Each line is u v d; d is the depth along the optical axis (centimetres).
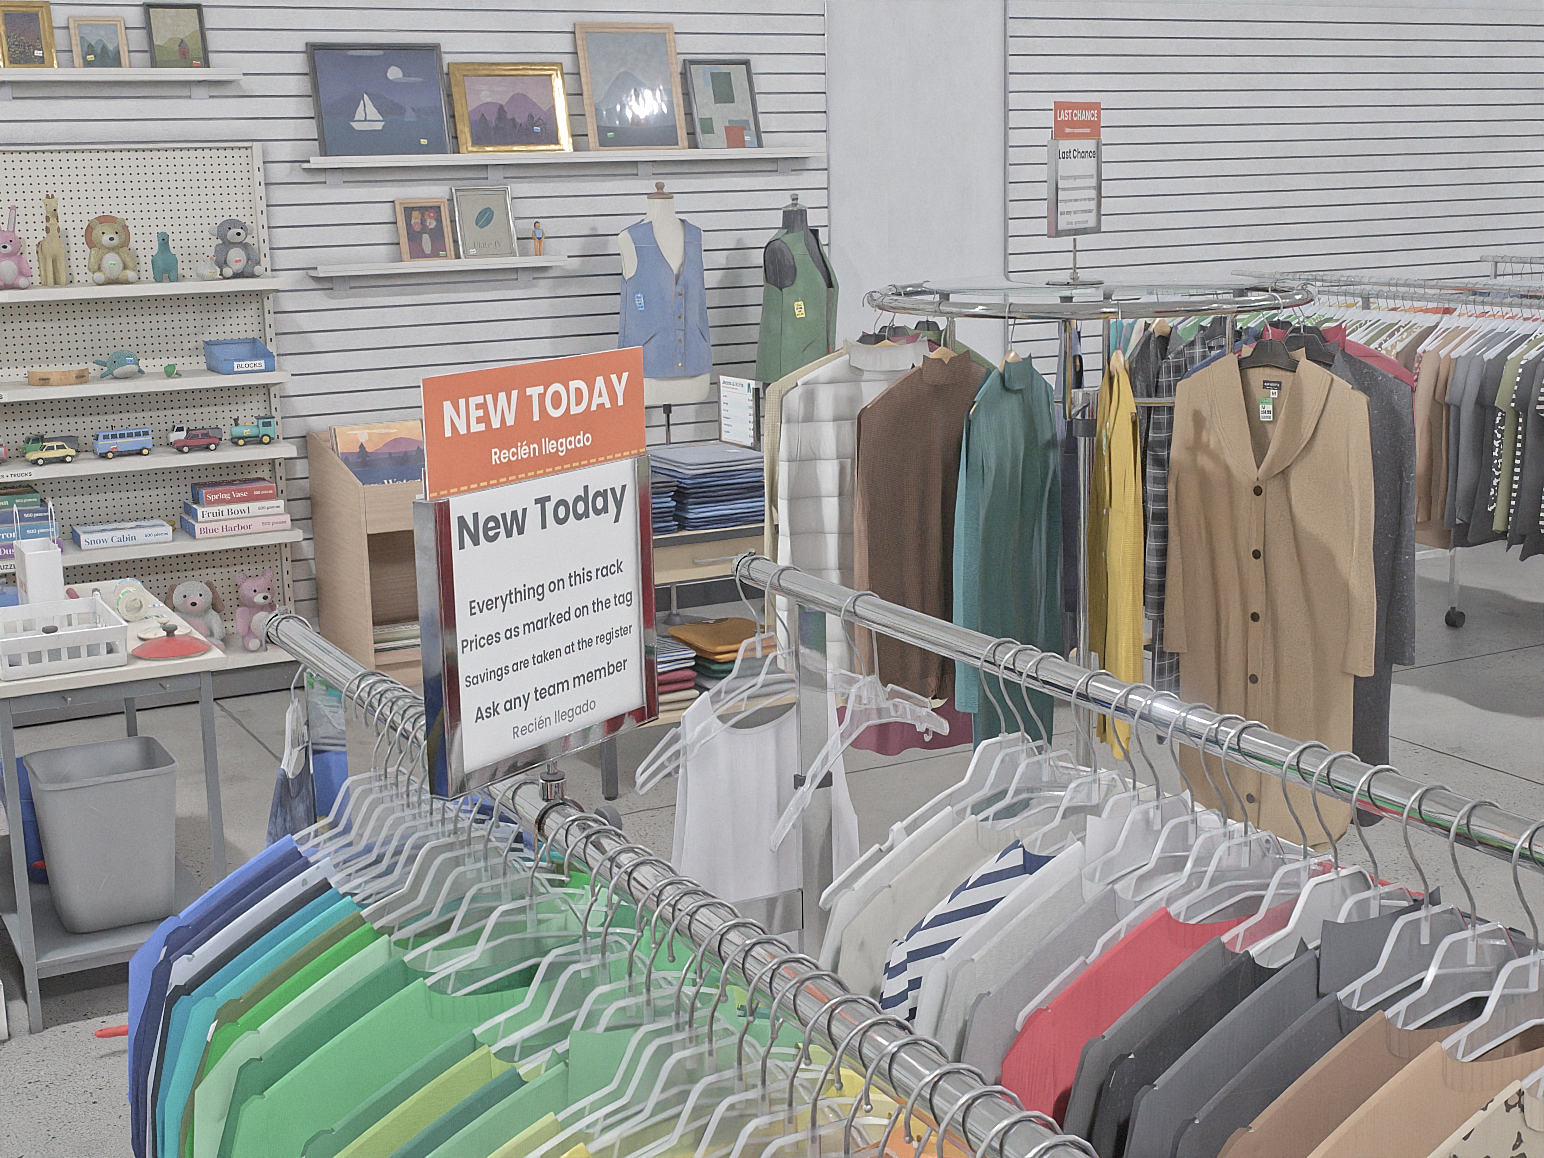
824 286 792.3
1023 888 164.8
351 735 661.1
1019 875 171.2
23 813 473.2
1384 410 410.7
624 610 146.5
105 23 690.0
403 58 740.3
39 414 698.3
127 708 526.0
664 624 798.9
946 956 161.2
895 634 199.5
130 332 708.1
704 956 119.2
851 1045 104.5
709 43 798.7
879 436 398.0
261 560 743.5
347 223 743.8
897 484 402.9
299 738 658.9
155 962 169.8
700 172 807.5
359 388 754.9
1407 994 149.5
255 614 718.5
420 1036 144.9
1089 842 167.5
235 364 698.0
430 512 128.4
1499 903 492.7
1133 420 375.3
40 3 679.3
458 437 130.2
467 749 133.7
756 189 820.5
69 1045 430.9
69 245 693.8
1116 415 388.9
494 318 775.4
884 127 844.4
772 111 816.6
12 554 673.6
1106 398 400.9
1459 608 805.4
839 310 848.8
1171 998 147.1
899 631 198.5
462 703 132.9
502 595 135.2
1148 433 473.6
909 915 174.3
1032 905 161.7
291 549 752.8
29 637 421.4
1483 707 663.7
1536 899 494.8
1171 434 459.7
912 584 410.3
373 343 754.6
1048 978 157.5
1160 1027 143.0
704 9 795.2
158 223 706.5
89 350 702.6
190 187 709.6
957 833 176.3
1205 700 430.1
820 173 831.6
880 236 852.2
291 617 202.7
